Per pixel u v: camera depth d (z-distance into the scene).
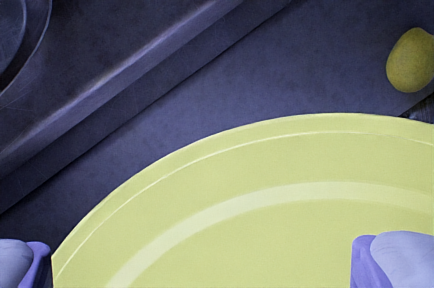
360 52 0.394
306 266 0.310
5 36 0.363
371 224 0.305
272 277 0.312
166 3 0.354
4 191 0.427
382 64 0.393
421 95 0.390
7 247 0.115
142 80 0.413
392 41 0.391
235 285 0.314
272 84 0.401
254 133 0.314
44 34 0.363
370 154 0.306
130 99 0.415
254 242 0.312
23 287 0.109
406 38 0.375
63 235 0.421
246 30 0.404
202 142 0.317
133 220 0.321
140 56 0.360
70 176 0.419
